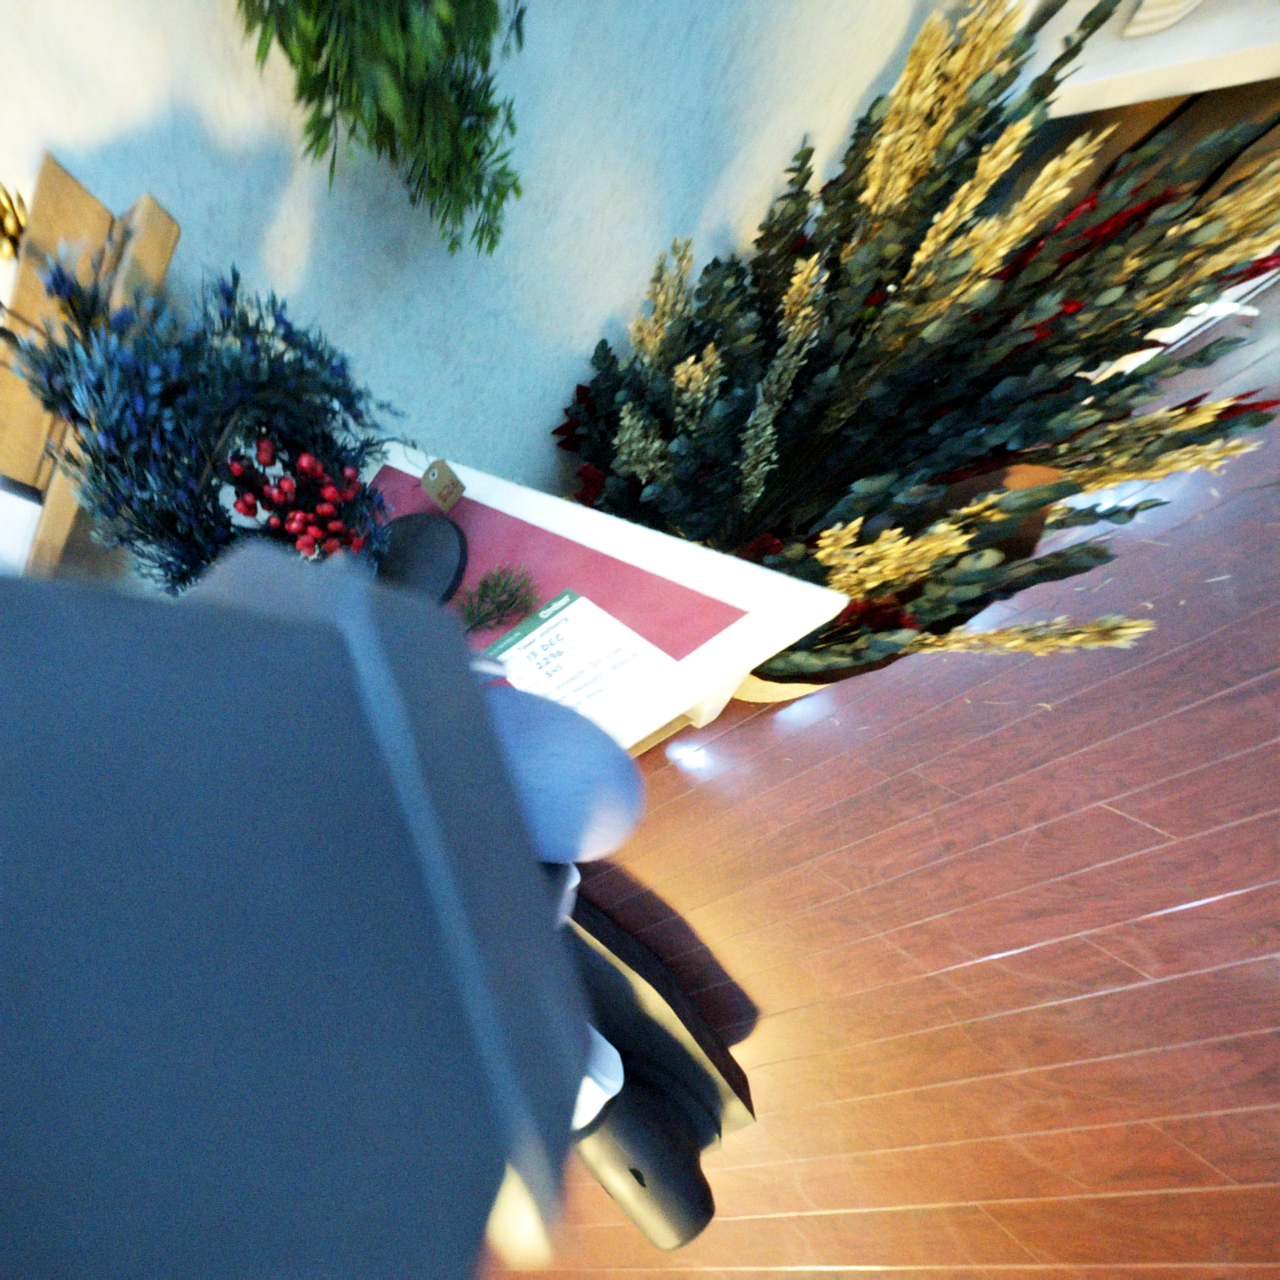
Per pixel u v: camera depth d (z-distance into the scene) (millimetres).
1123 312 336
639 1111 581
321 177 285
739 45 332
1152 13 344
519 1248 909
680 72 328
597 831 88
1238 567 504
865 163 392
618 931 815
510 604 314
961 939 595
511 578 316
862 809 673
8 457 257
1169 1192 480
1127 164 327
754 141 392
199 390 181
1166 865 507
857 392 424
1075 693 563
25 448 258
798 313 430
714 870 783
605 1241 813
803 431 479
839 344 409
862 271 351
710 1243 718
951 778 620
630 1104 585
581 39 290
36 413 248
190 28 222
